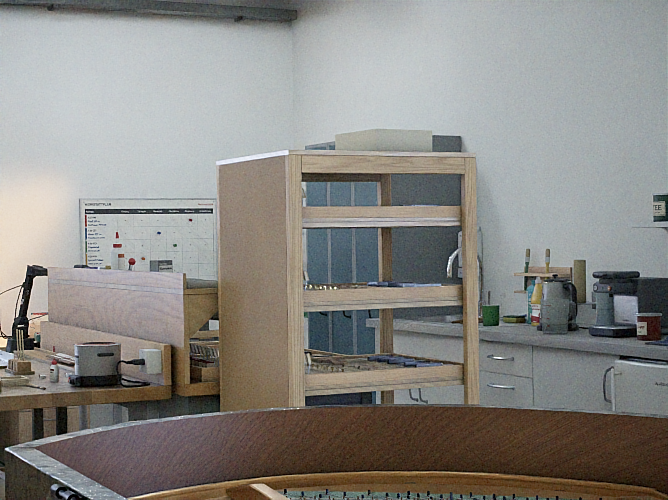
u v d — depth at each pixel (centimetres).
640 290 541.6
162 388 432.2
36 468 160.0
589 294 623.2
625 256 599.3
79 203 847.6
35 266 652.5
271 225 391.0
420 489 202.2
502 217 687.1
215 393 431.7
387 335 454.3
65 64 844.8
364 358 441.2
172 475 199.4
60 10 843.5
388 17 791.6
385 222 396.1
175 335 434.0
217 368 434.1
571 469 202.3
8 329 828.9
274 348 390.5
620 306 552.1
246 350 409.5
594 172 618.3
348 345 733.9
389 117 792.5
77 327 528.7
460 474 208.6
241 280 412.2
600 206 614.8
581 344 526.5
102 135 855.3
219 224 427.8
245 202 408.3
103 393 423.6
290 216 379.8
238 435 206.3
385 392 453.9
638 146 590.0
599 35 613.3
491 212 696.1
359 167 389.5
